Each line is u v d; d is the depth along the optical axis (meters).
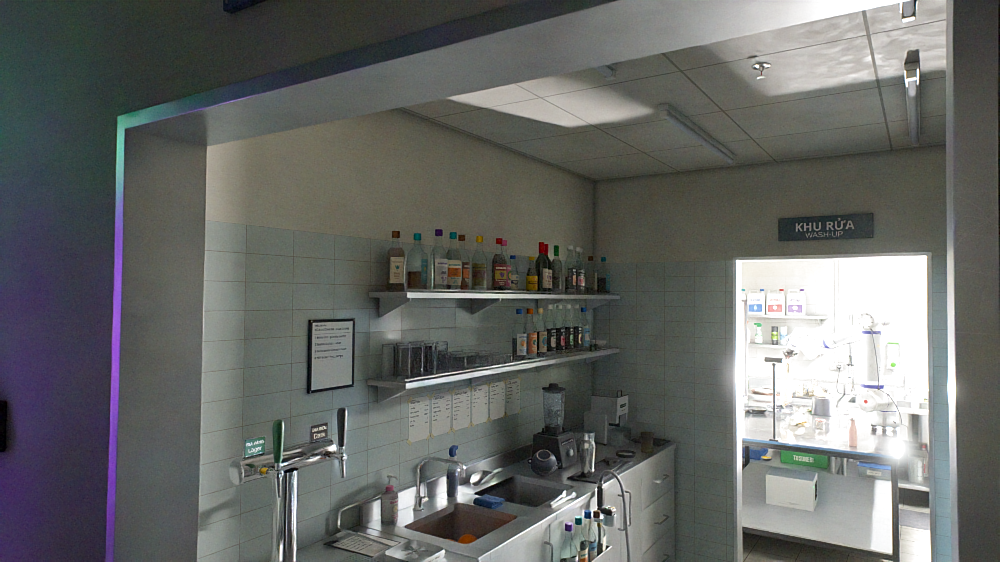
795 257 3.871
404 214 2.915
